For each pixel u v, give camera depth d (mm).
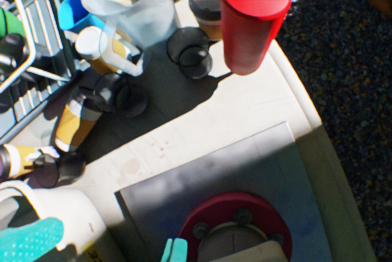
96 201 376
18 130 387
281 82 340
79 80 382
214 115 352
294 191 323
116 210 371
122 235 369
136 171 366
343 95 1017
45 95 388
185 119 357
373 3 969
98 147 375
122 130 370
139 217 351
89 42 265
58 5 374
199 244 294
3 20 324
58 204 283
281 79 340
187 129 357
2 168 285
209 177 338
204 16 255
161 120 362
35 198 234
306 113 335
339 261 323
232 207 289
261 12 138
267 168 328
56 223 116
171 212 345
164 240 346
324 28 1034
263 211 284
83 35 266
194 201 341
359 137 1005
